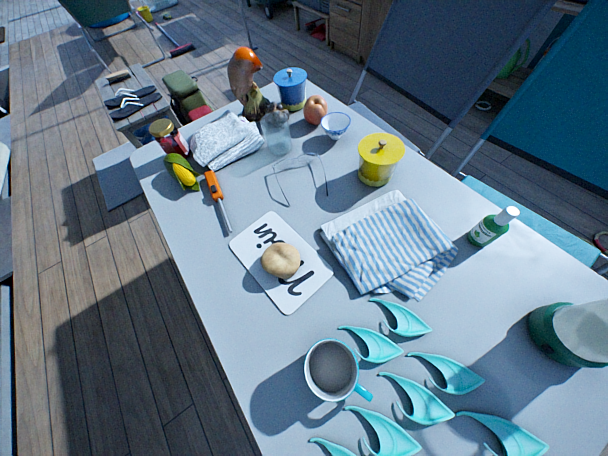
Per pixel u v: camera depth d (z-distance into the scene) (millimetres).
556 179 1361
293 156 681
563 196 1303
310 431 373
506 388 375
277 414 388
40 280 1367
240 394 406
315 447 363
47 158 1939
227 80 2267
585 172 687
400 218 498
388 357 397
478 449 343
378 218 505
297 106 769
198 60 2533
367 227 499
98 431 978
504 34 711
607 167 655
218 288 505
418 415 358
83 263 1396
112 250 1421
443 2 819
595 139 655
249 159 693
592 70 624
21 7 4273
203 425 953
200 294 503
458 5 787
